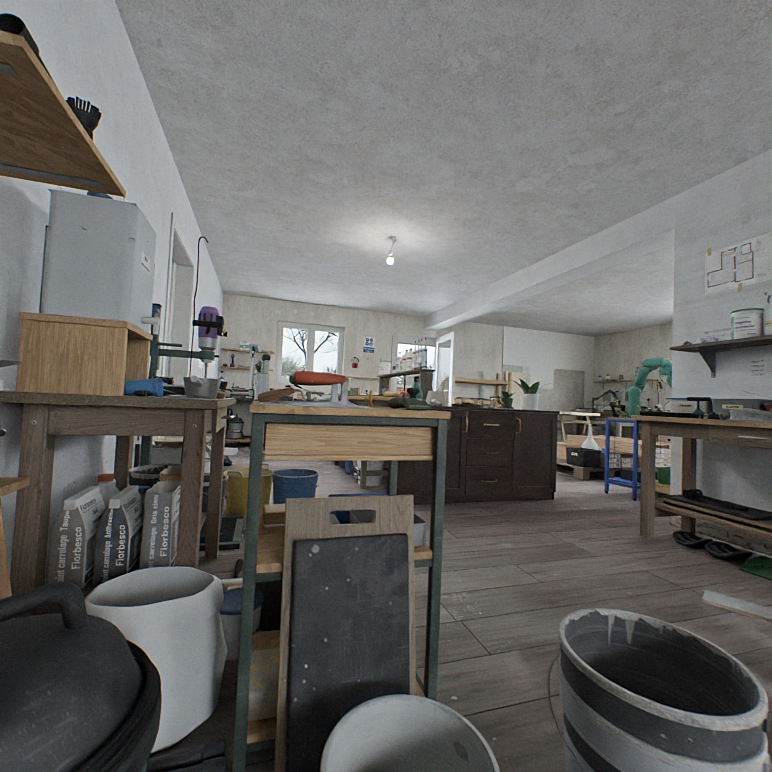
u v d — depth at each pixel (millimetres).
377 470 3614
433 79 2009
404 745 730
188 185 3143
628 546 2362
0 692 403
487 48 1821
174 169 2841
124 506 1193
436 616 939
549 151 2531
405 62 1916
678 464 2846
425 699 736
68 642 484
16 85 703
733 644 1393
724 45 1755
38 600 478
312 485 2590
